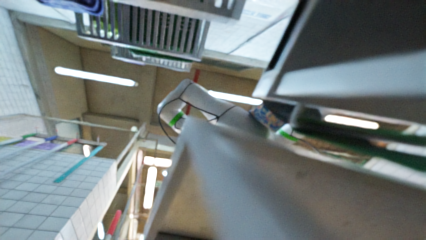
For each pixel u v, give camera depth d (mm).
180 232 299
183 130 173
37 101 1677
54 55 1818
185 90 562
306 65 202
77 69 2301
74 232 519
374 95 114
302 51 194
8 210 468
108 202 896
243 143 150
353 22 177
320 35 184
